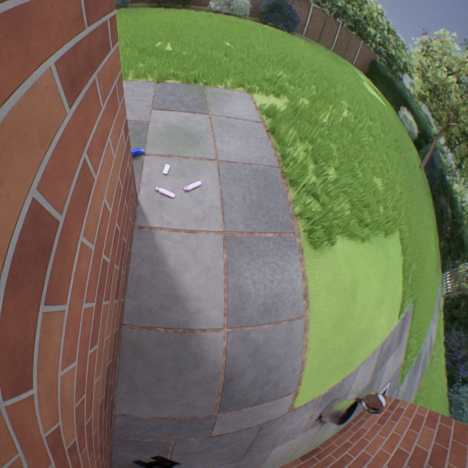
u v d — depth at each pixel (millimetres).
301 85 1790
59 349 194
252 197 1018
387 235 803
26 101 138
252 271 807
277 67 1956
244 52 2223
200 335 666
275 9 4057
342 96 1842
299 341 592
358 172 1084
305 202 968
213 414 439
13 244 136
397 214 877
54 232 209
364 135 1421
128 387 537
